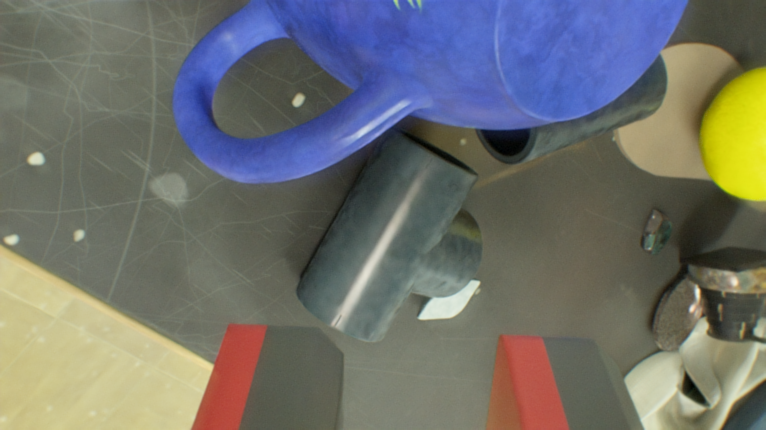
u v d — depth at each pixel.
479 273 0.406
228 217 0.297
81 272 0.273
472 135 0.353
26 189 0.247
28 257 0.259
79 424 1.453
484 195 0.378
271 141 0.192
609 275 0.484
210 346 0.324
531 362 0.057
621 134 0.411
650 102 0.345
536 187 0.398
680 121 0.438
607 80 0.185
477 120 0.187
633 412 0.054
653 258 0.506
